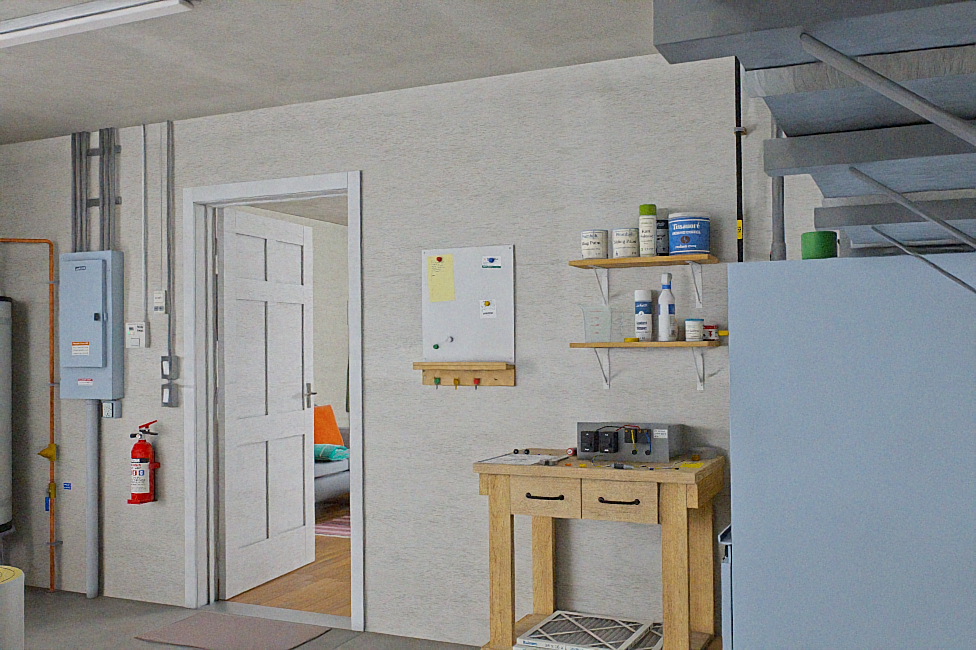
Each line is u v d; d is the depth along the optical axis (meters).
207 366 4.768
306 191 4.419
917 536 1.691
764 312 1.805
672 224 3.551
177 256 4.756
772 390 1.797
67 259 4.954
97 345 4.820
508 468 3.408
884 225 1.219
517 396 3.982
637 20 3.363
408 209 4.209
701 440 3.661
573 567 3.871
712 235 3.652
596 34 3.511
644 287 3.761
